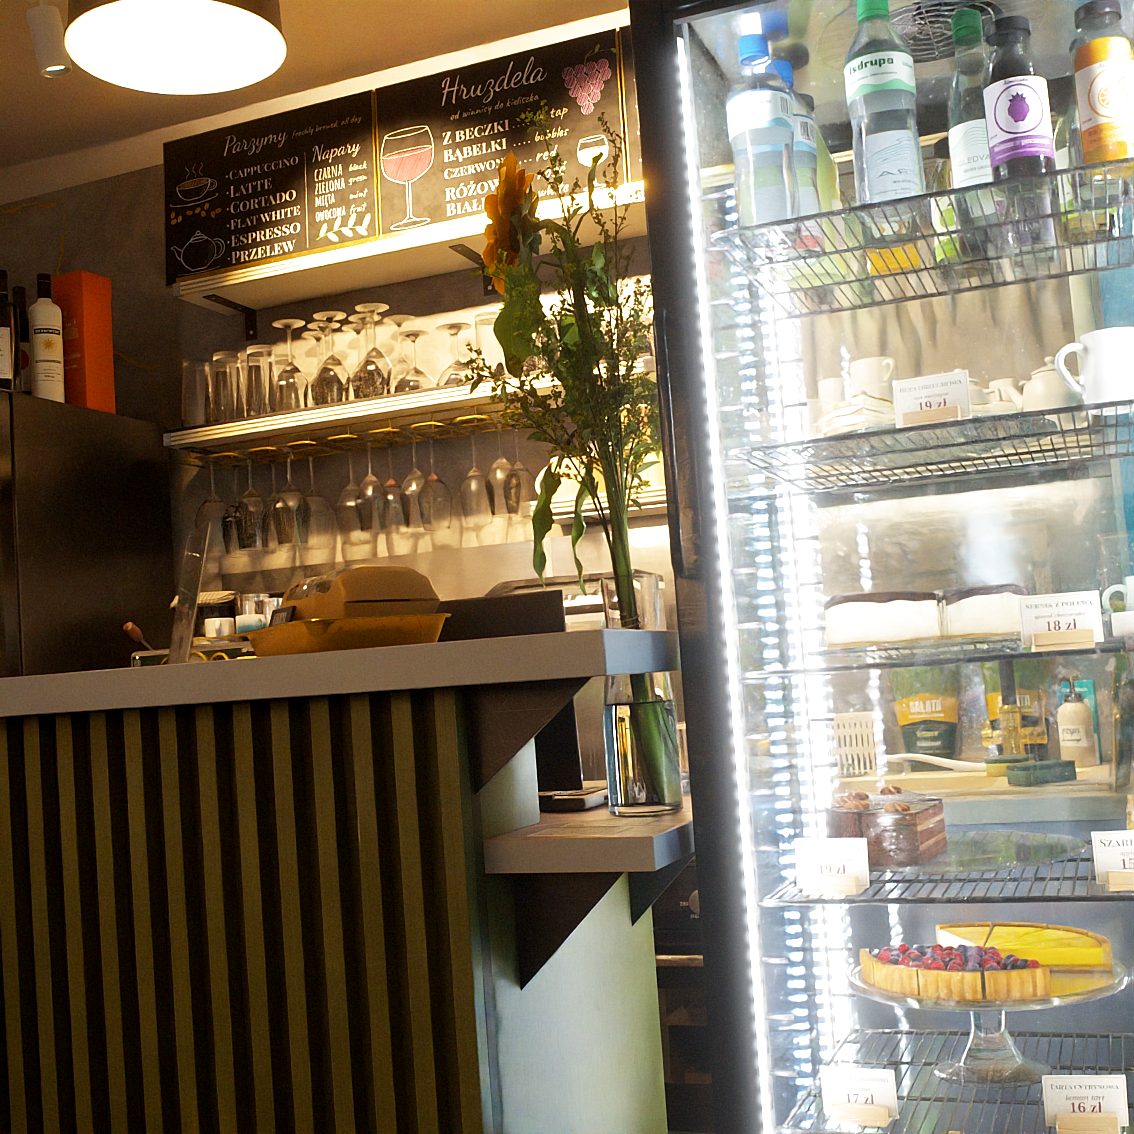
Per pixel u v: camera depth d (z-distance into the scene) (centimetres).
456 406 305.3
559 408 128.1
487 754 124.4
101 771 136.8
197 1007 132.5
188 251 329.8
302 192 318.9
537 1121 130.5
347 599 125.1
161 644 337.3
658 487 281.3
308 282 325.6
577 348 125.8
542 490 134.1
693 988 237.5
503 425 309.2
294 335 341.1
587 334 127.1
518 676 115.5
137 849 134.8
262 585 341.2
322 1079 128.2
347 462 333.9
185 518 350.9
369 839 125.2
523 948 129.9
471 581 320.0
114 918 135.5
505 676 115.9
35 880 139.4
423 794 124.8
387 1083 123.5
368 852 125.2
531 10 290.4
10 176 359.2
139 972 134.1
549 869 123.1
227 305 338.4
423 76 309.2
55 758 141.7
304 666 123.2
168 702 128.6
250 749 130.3
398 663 119.7
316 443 316.3
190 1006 131.7
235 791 133.3
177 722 133.9
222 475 347.3
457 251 309.2
